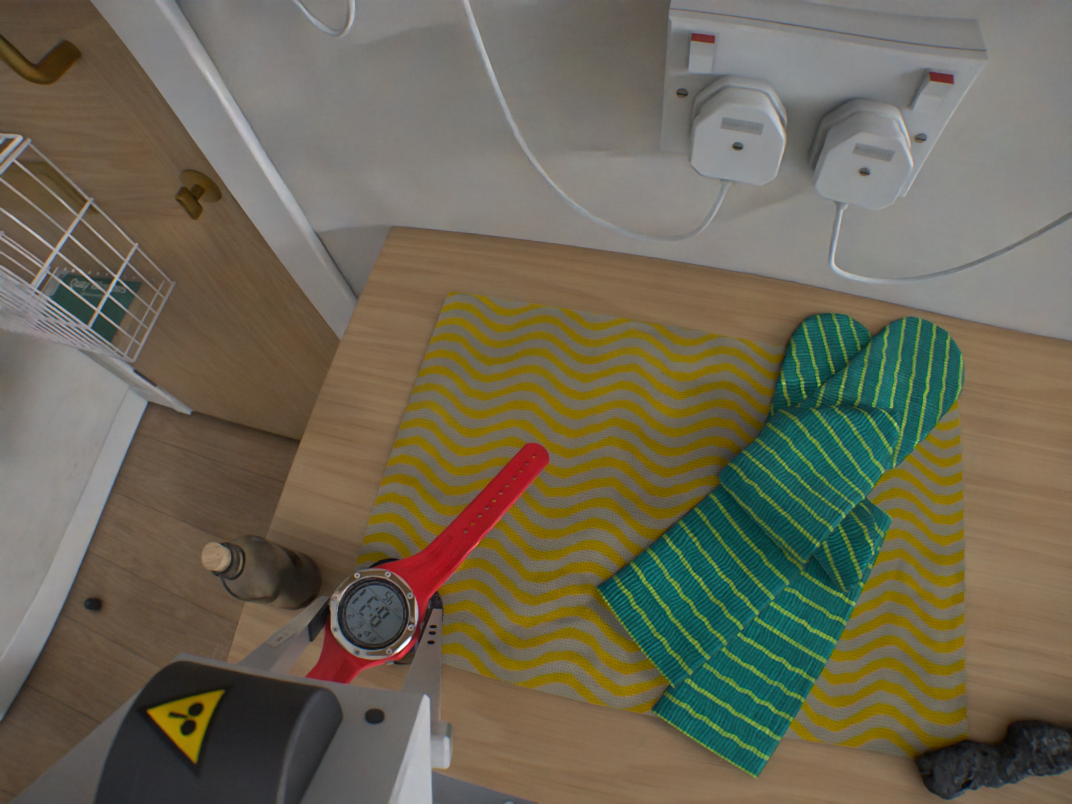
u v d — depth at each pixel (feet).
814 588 1.041
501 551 1.171
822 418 1.127
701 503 1.153
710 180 1.161
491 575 1.151
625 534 1.155
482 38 0.977
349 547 1.213
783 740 0.936
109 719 0.435
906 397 1.180
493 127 1.186
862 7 0.720
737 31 0.730
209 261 2.097
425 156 1.318
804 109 0.814
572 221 1.411
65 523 4.288
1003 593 0.979
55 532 4.194
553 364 1.340
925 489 1.096
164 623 4.145
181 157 1.506
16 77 1.316
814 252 1.255
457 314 1.432
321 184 1.502
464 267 1.497
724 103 0.777
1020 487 1.063
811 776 0.898
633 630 1.059
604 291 1.413
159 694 0.393
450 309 1.441
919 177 0.958
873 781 0.877
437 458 1.275
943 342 1.226
